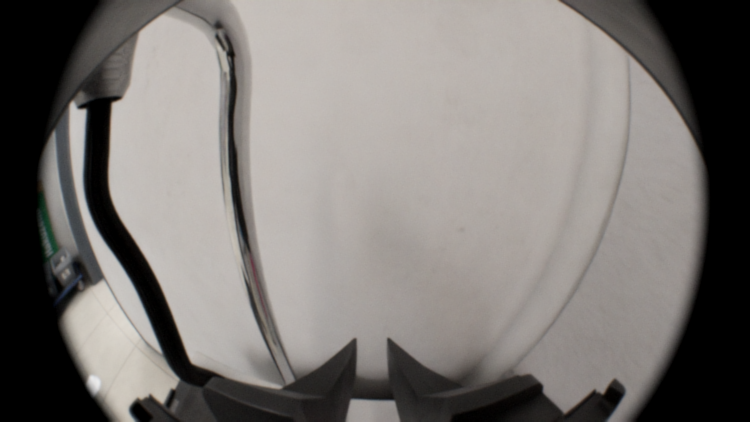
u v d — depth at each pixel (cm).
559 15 12.0
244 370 39.2
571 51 13.8
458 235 22.6
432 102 17.8
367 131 18.8
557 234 23.0
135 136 17.4
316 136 19.0
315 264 24.1
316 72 16.8
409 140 19.1
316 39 15.6
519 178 20.2
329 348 30.8
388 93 17.6
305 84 17.2
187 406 12.4
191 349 40.2
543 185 20.4
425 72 16.8
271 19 14.4
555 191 20.6
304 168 20.1
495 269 24.6
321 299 26.2
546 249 23.8
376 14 14.7
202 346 37.2
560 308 19.4
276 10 14.1
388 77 17.1
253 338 31.4
